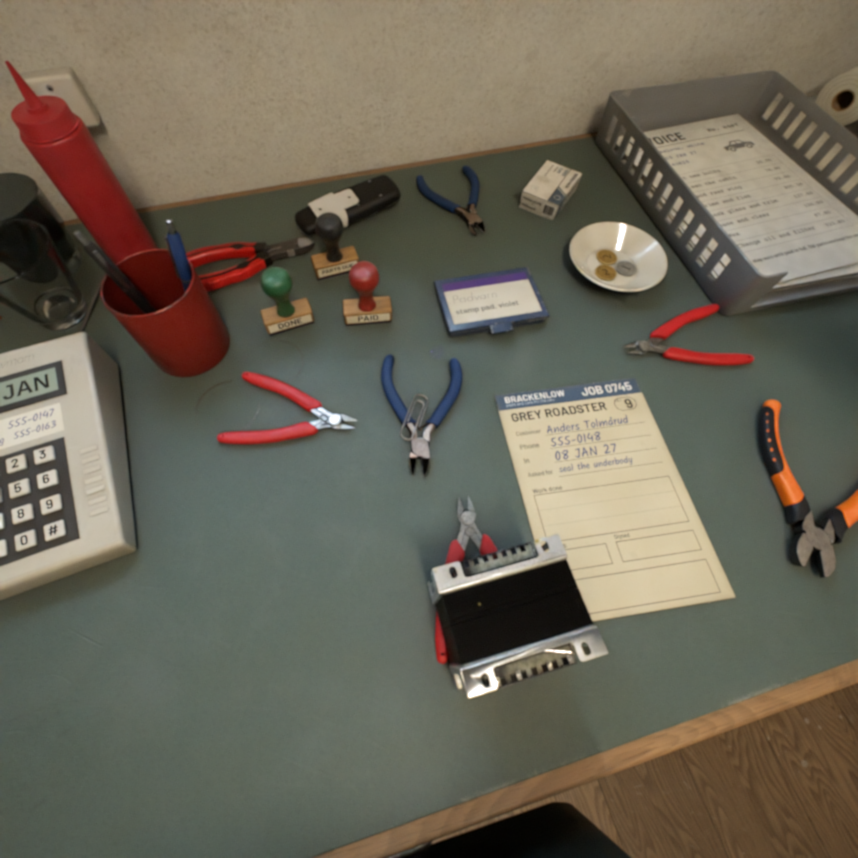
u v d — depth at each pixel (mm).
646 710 324
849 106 642
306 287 516
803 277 509
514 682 273
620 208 583
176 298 464
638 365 466
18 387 386
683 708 325
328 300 507
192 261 520
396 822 294
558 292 514
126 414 437
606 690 330
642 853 837
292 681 332
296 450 420
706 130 639
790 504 386
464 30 517
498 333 486
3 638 345
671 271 530
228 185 597
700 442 425
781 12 598
